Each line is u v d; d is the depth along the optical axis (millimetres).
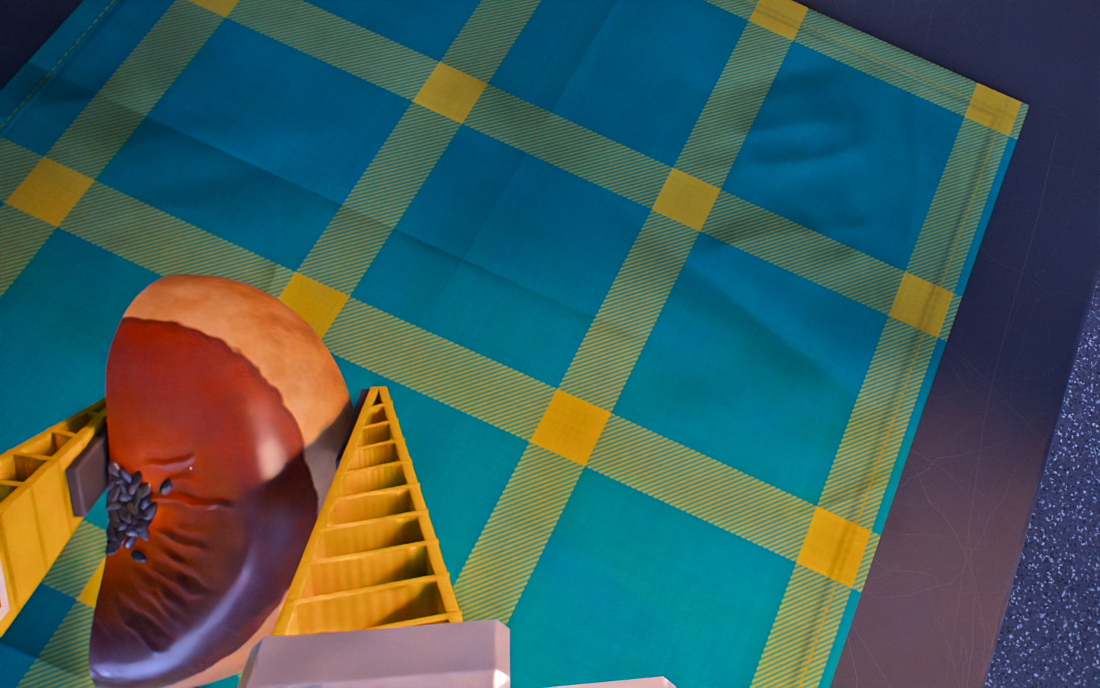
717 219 299
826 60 328
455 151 294
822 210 306
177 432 172
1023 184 322
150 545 173
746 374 281
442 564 134
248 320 186
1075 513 1299
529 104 304
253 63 294
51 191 270
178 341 174
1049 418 292
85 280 262
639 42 319
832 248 301
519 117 301
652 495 264
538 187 293
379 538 146
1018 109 332
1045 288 309
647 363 278
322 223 279
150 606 169
